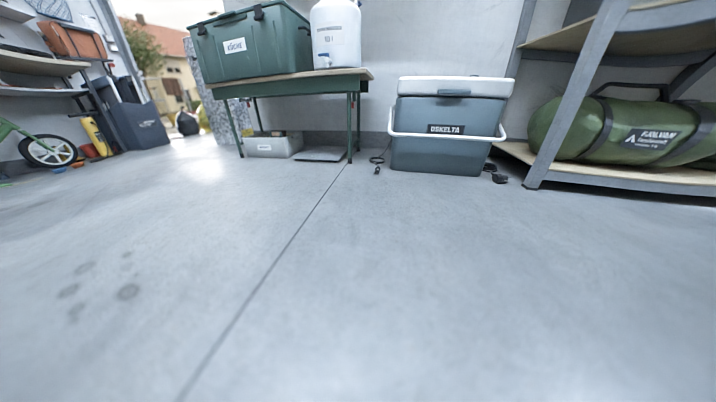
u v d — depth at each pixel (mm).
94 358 208
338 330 262
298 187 705
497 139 627
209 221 515
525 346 224
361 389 200
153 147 1609
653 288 269
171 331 252
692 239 371
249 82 814
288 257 392
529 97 844
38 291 291
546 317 254
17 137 1096
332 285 330
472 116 641
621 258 336
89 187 793
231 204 601
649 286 273
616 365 187
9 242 422
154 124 1577
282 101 1195
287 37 678
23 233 460
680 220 440
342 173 823
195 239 445
